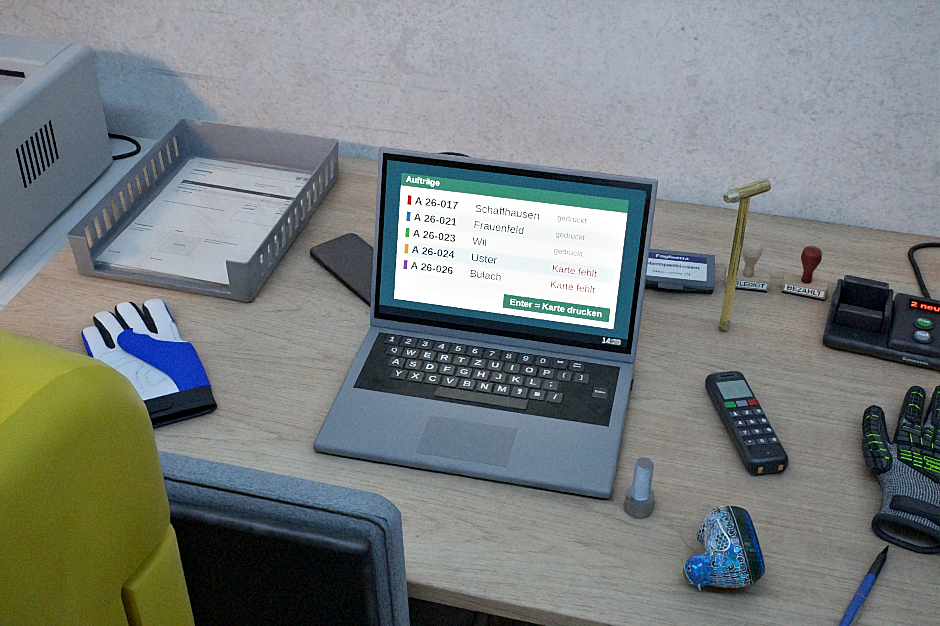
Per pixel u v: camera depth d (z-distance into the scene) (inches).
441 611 59.21
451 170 55.49
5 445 20.16
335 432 52.42
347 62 70.19
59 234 67.63
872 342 57.81
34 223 66.16
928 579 46.87
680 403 55.22
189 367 55.45
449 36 67.60
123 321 59.04
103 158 72.24
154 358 55.83
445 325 57.85
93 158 71.12
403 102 70.78
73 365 21.90
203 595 45.00
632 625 44.90
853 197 67.03
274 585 43.34
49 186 67.03
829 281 63.33
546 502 50.01
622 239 54.82
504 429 52.69
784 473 51.57
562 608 45.51
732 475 51.43
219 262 63.31
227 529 41.81
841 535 48.69
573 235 55.23
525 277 56.30
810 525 49.12
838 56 62.67
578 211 54.85
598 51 65.87
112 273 62.36
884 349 57.51
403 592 44.22
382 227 57.01
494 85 68.65
